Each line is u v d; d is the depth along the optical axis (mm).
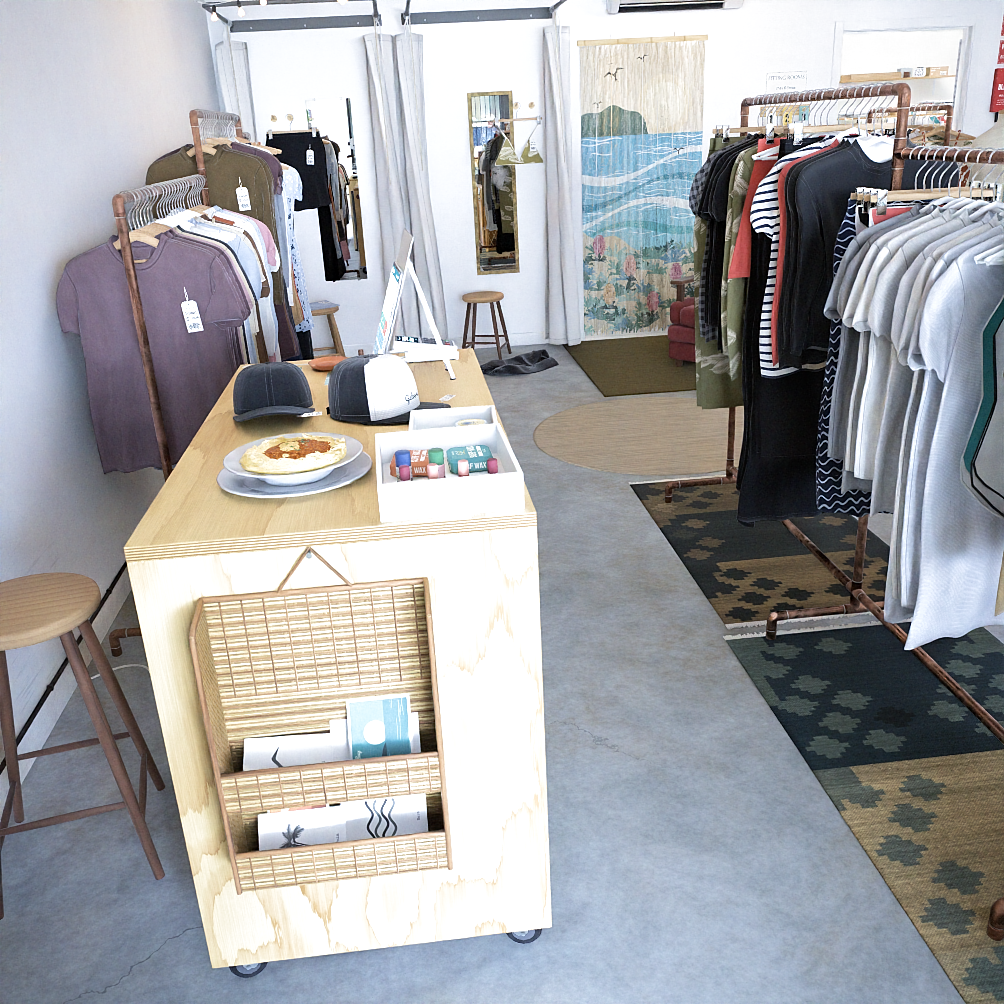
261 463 1640
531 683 1626
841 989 1782
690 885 2042
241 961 1776
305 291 5261
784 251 2783
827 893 2002
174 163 3848
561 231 6557
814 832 2173
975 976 1789
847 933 1902
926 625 2208
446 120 6534
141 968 1908
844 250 2465
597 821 2243
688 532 3763
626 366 6331
